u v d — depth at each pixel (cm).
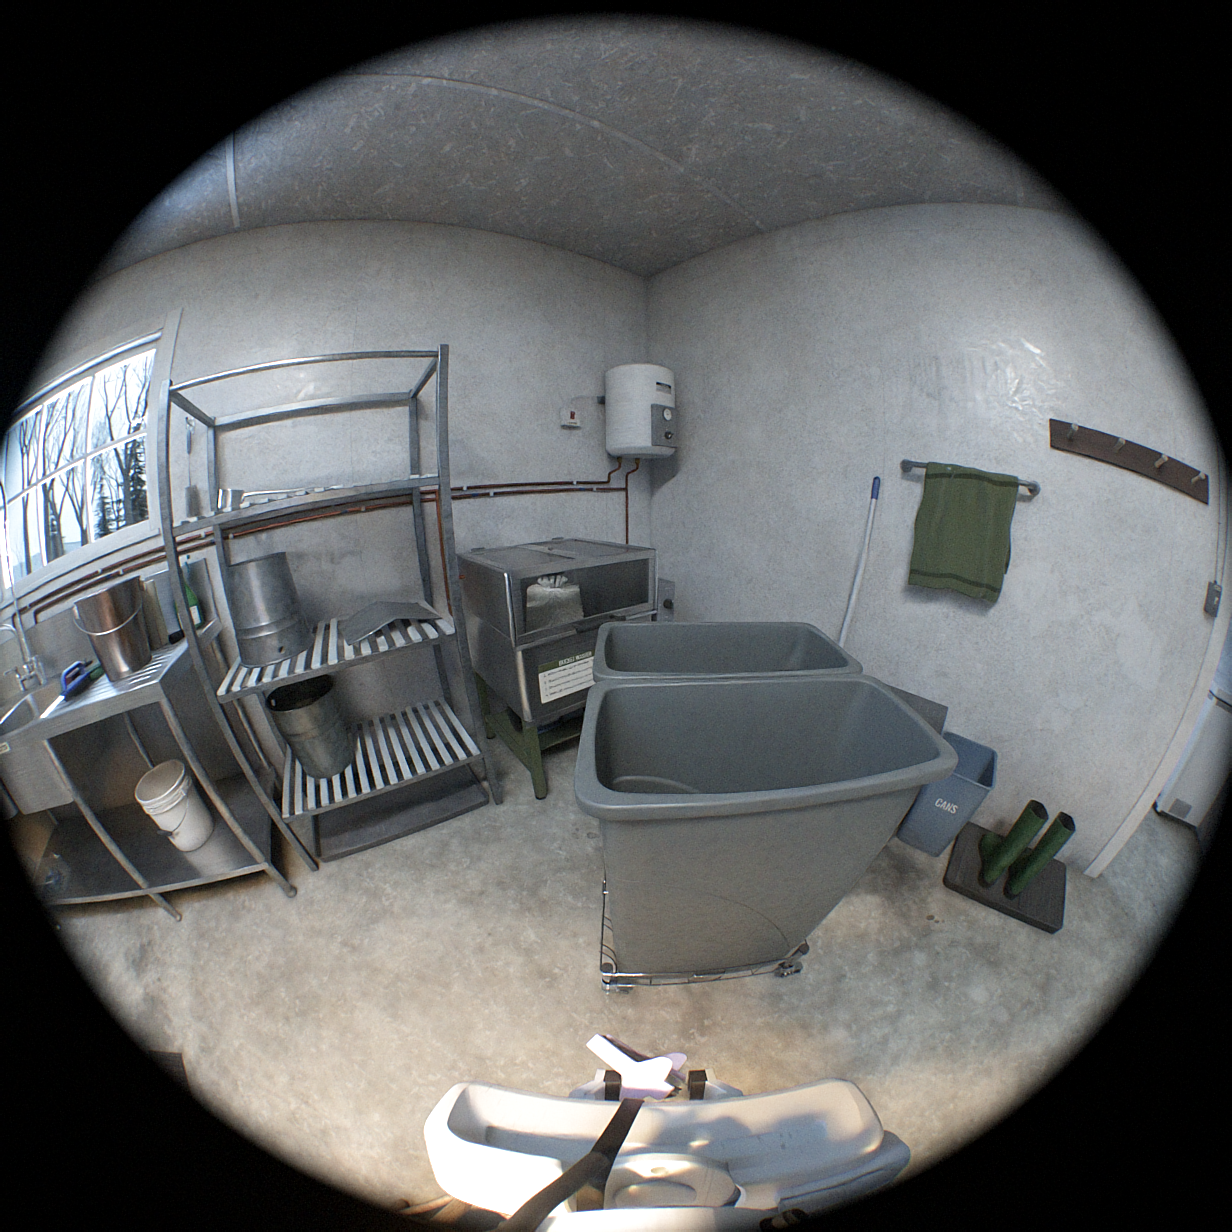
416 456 125.4
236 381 72.0
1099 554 51.2
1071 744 65.1
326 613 125.0
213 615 91.7
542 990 69.4
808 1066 39.6
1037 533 70.5
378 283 89.4
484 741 127.9
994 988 34.9
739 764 65.2
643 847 40.9
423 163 47.1
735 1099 7.4
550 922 91.5
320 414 99.9
